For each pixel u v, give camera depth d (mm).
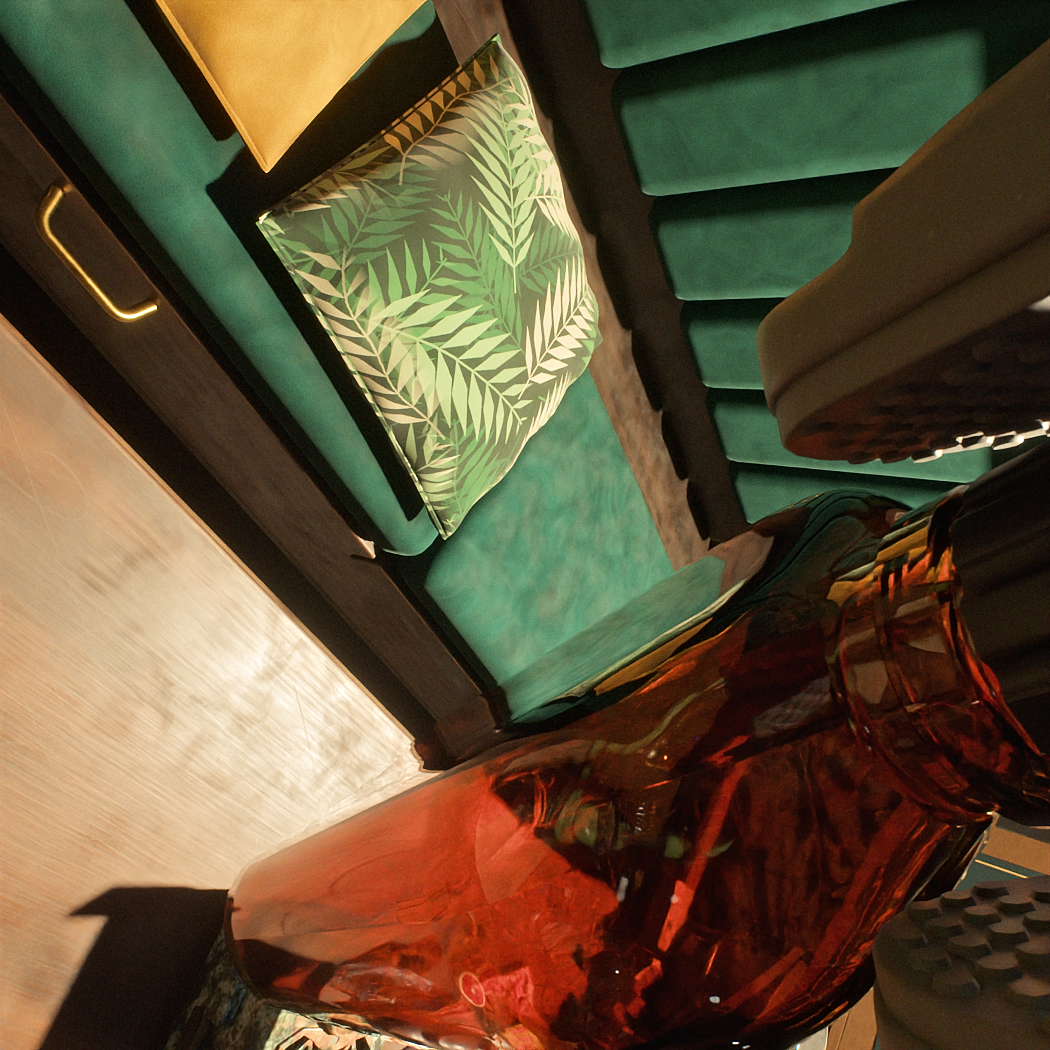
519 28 1002
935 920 69
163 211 622
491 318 762
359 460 803
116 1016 367
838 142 846
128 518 337
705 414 1374
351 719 452
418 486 814
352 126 734
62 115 576
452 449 783
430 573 923
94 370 1032
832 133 842
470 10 935
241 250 668
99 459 325
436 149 714
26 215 786
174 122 611
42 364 304
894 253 54
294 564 1220
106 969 360
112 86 573
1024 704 62
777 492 1314
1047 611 60
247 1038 359
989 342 51
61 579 320
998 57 721
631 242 1175
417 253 692
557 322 839
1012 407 69
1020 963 60
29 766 321
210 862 394
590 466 1119
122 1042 371
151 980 378
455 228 713
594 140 1077
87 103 569
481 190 733
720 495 1522
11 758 315
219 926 403
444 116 731
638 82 915
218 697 384
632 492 1217
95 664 336
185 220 631
